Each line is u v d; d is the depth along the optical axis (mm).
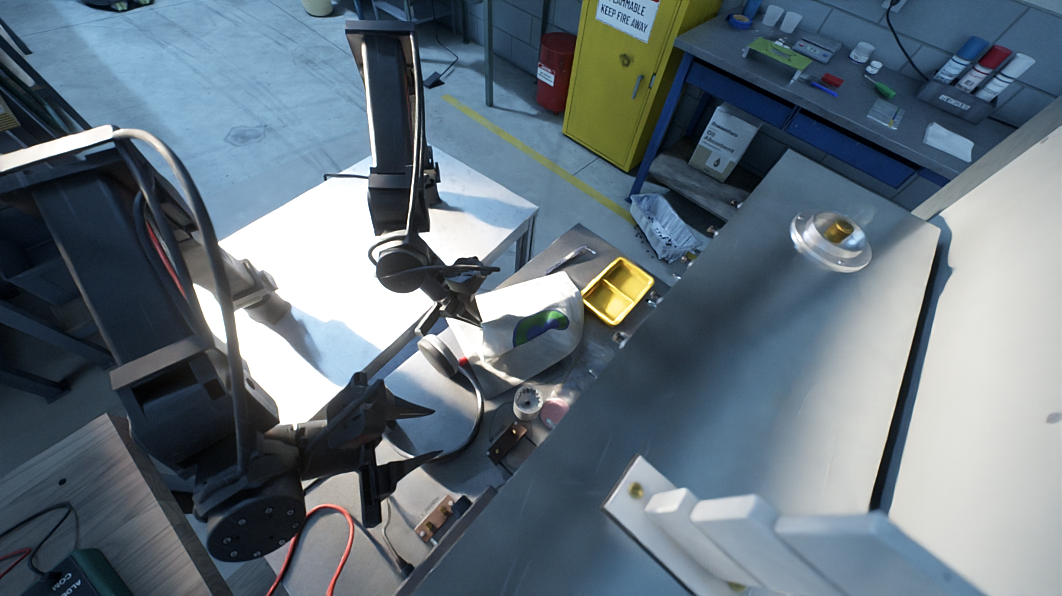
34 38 2494
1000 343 258
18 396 1309
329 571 469
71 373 1373
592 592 200
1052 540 160
